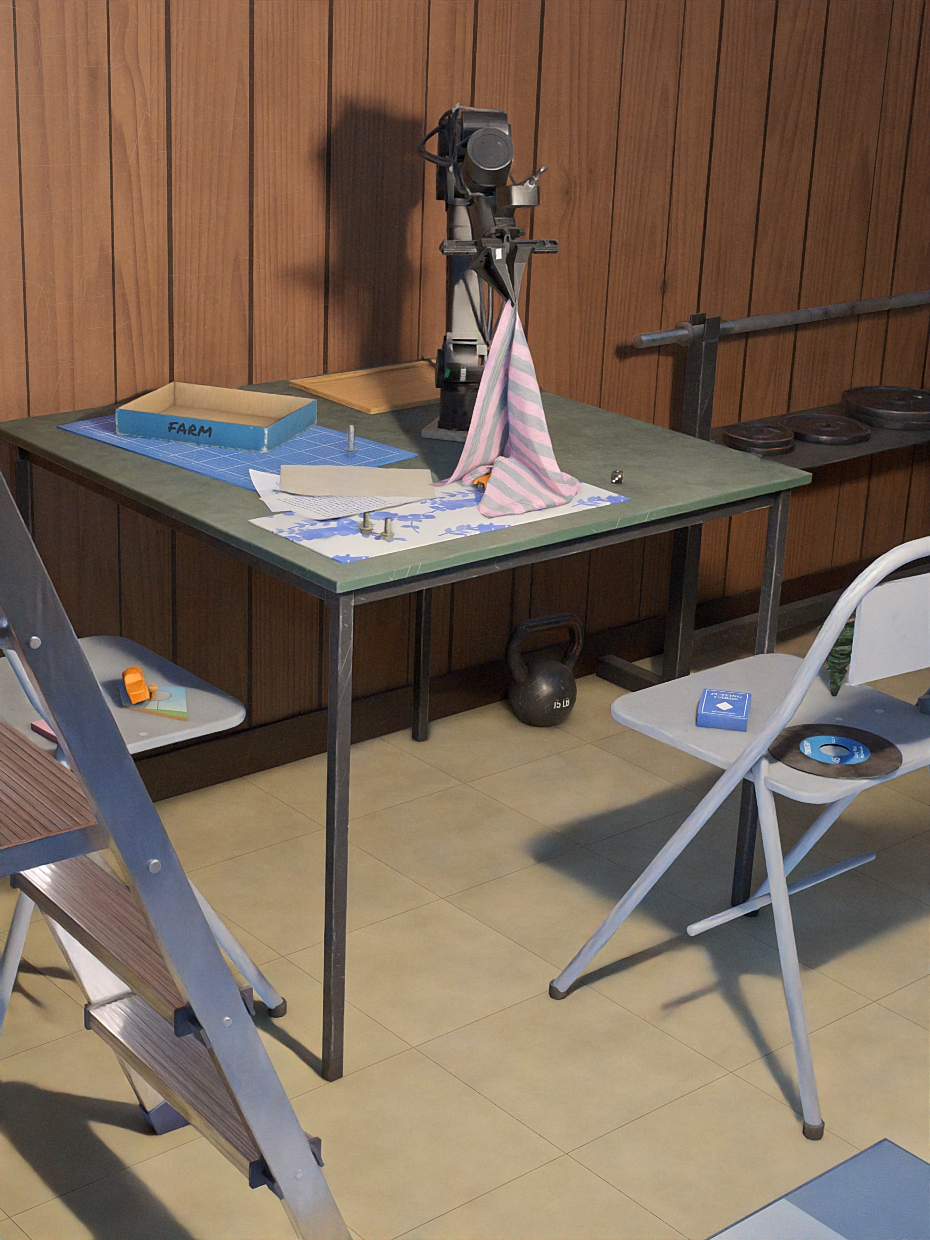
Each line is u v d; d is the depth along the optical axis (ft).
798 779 8.227
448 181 9.585
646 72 12.061
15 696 8.703
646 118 12.172
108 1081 8.602
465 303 9.630
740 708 8.752
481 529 8.440
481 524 8.506
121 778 5.993
